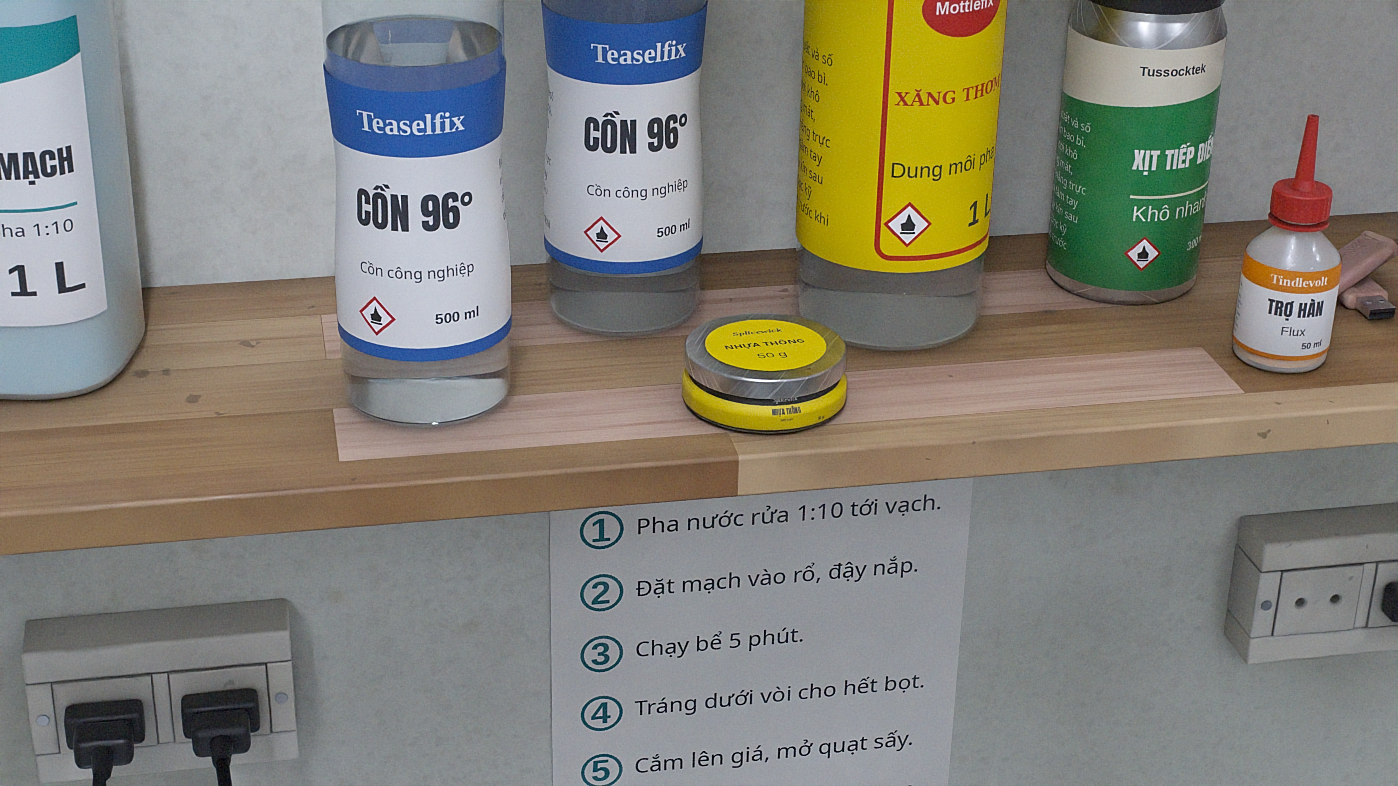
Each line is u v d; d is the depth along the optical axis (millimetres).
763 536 1097
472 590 1081
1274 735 1218
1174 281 975
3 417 864
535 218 1003
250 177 969
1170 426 877
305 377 900
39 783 1081
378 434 856
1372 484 1157
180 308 958
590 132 899
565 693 1115
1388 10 1040
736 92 995
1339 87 1052
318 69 954
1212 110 950
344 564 1061
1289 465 1142
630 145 898
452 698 1105
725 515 1088
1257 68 1040
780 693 1140
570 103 900
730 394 855
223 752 1003
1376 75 1053
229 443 847
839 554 1110
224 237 978
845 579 1117
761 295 980
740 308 968
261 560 1051
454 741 1116
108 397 881
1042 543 1133
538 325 948
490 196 834
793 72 996
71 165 838
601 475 837
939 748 1175
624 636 1107
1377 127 1066
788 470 852
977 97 888
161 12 930
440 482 825
